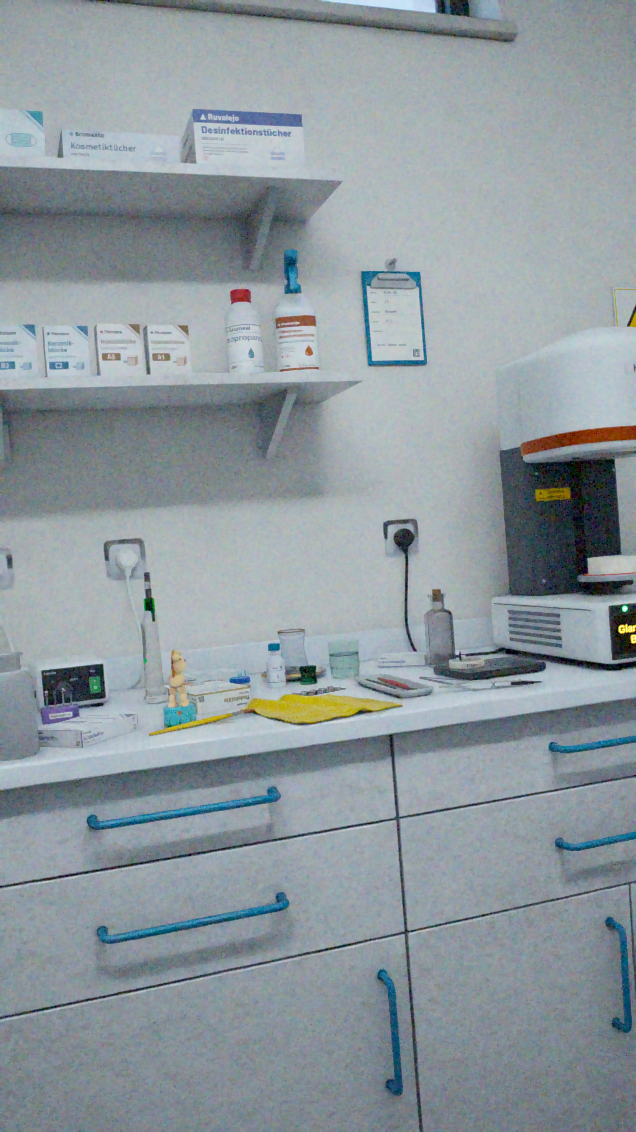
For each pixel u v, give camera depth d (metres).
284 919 1.338
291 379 1.686
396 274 1.994
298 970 1.344
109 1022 1.263
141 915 1.276
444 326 2.042
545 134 2.120
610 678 1.508
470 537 2.062
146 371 1.758
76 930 1.249
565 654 1.674
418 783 1.401
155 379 1.612
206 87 1.881
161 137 1.689
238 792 1.317
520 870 1.454
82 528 1.808
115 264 1.827
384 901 1.385
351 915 1.369
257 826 1.326
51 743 1.299
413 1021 1.404
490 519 2.077
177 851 1.291
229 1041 1.313
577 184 2.145
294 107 1.938
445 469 2.043
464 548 2.057
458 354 2.053
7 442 1.763
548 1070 1.470
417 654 1.842
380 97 1.996
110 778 1.263
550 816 1.470
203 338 1.880
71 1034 1.247
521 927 1.455
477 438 2.067
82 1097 1.251
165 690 1.621
